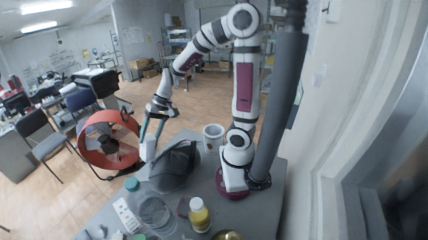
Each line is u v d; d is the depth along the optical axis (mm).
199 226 352
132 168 1492
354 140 227
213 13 5001
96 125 1146
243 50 276
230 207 508
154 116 442
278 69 214
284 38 184
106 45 6697
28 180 1196
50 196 1098
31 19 2044
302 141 641
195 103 2872
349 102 240
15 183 1079
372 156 194
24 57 3381
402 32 104
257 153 339
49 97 1523
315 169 362
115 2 2889
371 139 188
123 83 4370
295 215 410
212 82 3929
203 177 627
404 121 137
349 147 239
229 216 479
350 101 238
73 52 5301
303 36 170
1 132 881
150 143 483
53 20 2934
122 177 1431
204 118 2400
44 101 1460
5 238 558
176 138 856
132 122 1323
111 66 7146
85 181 1339
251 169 391
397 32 107
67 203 1081
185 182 562
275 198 525
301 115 807
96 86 1800
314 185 334
